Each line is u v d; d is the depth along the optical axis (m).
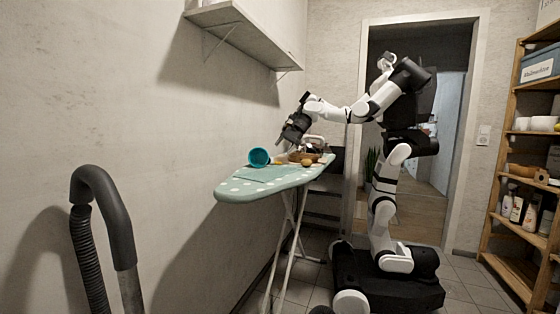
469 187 1.663
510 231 1.592
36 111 0.372
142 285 0.612
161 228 0.667
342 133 1.989
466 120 1.606
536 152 1.428
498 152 1.530
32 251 0.380
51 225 0.406
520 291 1.208
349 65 1.882
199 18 0.673
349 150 1.987
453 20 1.567
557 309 0.990
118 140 0.521
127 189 0.553
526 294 1.183
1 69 0.326
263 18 1.171
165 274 0.692
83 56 0.432
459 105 3.110
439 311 1.187
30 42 0.354
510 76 1.468
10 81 0.337
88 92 0.449
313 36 1.960
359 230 2.195
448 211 1.787
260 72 1.202
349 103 1.929
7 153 0.342
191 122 0.753
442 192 3.486
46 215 0.398
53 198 0.406
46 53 0.376
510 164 1.444
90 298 0.452
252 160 1.026
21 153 0.358
